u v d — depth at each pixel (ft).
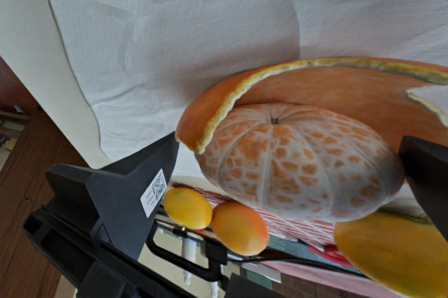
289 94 0.272
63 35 0.347
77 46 0.357
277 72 0.207
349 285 1.960
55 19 0.322
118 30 0.298
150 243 1.516
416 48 0.189
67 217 0.239
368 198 0.178
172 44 0.281
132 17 0.270
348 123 0.211
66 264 0.223
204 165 0.284
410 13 0.170
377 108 0.229
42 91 0.581
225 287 1.236
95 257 0.204
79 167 0.252
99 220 0.219
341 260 0.871
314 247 0.890
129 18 0.273
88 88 0.465
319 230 0.722
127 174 0.257
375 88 0.215
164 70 0.329
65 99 0.571
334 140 0.196
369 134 0.196
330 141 0.196
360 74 0.207
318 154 0.196
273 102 0.277
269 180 0.214
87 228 0.212
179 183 0.863
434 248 0.343
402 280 0.360
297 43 0.222
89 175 0.211
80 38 0.338
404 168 0.192
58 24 0.329
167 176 0.326
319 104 0.267
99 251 0.210
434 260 0.338
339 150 0.190
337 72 0.216
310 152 0.200
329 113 0.224
